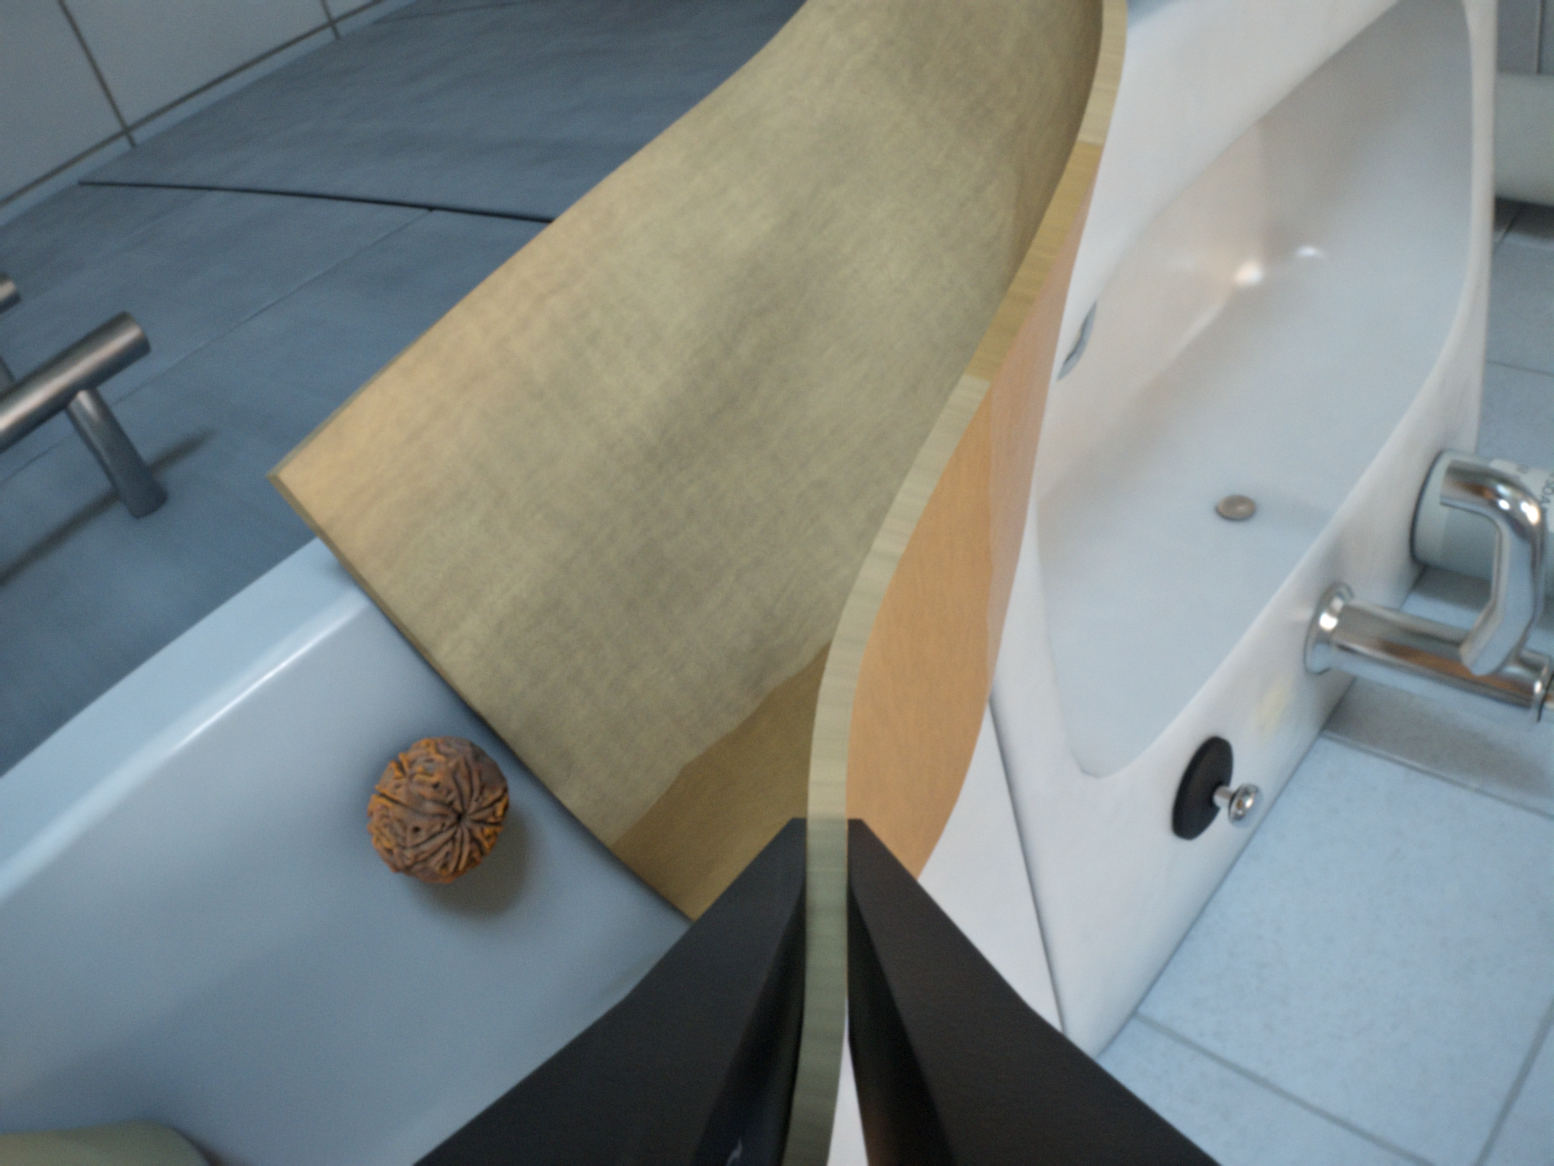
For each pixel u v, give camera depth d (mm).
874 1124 100
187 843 187
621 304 224
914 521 143
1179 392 649
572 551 219
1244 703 532
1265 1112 498
